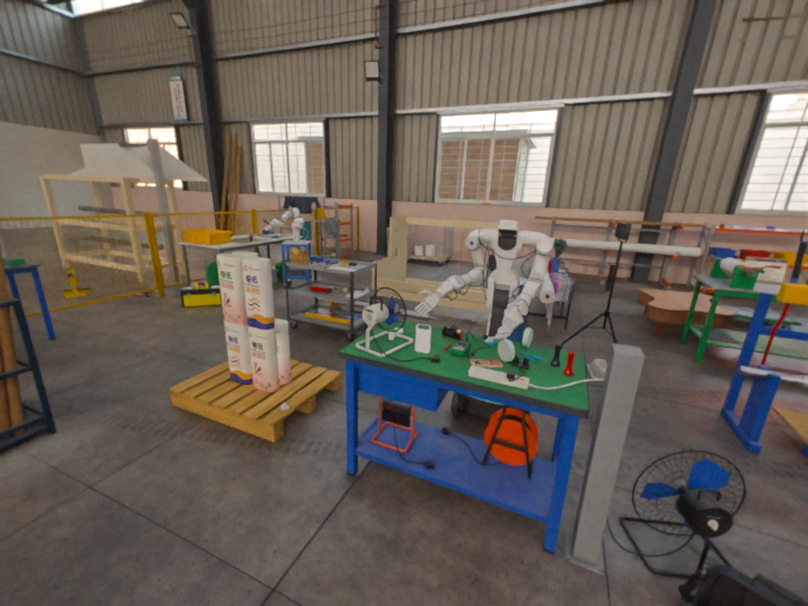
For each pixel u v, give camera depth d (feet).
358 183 33.206
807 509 6.774
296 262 13.501
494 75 26.647
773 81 21.169
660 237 24.554
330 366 11.365
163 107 40.528
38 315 14.843
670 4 22.076
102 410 8.846
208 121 36.092
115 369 10.781
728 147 22.633
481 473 6.422
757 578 4.334
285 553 5.533
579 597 5.096
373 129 31.364
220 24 34.958
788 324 15.674
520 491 6.070
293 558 5.463
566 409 4.931
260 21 33.188
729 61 21.664
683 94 21.377
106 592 4.984
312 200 25.877
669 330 15.675
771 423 9.350
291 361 10.576
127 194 18.817
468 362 6.055
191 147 40.416
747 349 8.986
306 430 8.317
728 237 23.163
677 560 5.687
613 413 4.856
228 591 5.012
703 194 23.563
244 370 9.113
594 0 22.976
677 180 23.915
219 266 8.560
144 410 8.884
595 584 5.274
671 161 22.319
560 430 6.821
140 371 10.706
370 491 6.697
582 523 5.428
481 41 26.498
